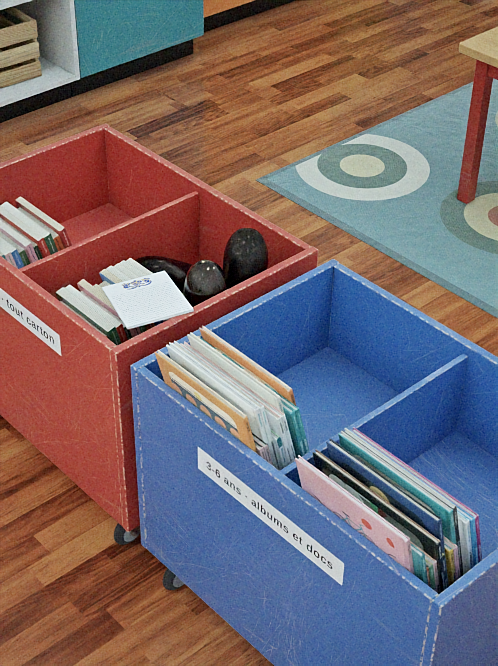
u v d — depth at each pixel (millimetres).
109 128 2707
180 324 2135
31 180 2634
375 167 3686
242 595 2063
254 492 1881
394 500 1717
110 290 2244
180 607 2315
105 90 4104
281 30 4528
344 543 1740
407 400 2011
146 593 2341
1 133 3848
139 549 2433
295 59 4322
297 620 1947
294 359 2336
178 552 2190
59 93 4015
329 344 2389
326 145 3808
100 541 2449
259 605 2029
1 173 2568
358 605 1782
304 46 4414
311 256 2312
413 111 3991
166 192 2619
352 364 2351
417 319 2153
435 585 1731
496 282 3197
